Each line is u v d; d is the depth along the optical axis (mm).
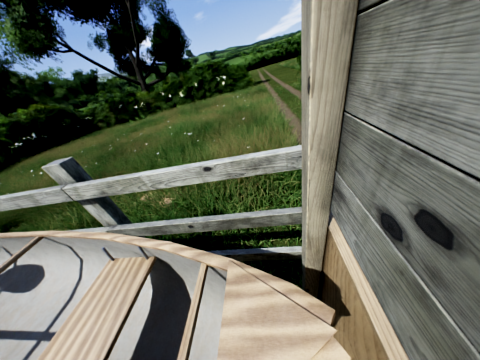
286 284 339
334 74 255
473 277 128
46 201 871
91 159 4718
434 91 138
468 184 123
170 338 666
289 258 998
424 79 144
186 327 353
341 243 433
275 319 297
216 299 663
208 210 1812
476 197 119
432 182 150
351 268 381
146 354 646
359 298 343
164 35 9495
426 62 141
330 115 290
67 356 467
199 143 3537
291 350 259
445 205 142
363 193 265
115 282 622
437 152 142
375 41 194
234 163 632
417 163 162
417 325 191
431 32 134
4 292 1075
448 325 154
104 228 1017
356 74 239
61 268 1058
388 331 289
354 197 294
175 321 707
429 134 147
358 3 214
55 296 961
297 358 250
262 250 1008
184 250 515
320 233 482
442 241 149
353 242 323
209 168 656
